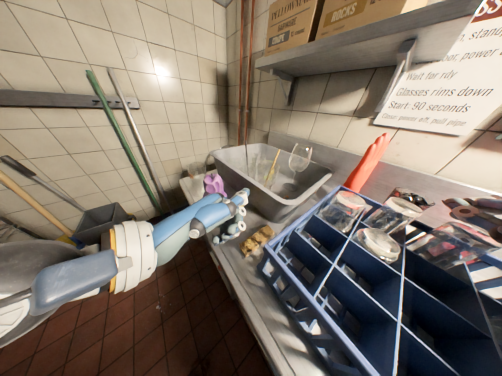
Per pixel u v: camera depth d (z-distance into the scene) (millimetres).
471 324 152
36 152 588
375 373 103
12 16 410
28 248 89
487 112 256
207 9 718
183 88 851
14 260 80
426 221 372
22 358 557
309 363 165
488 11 224
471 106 268
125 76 656
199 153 1190
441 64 281
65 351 588
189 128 1016
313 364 164
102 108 660
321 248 322
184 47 745
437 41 221
